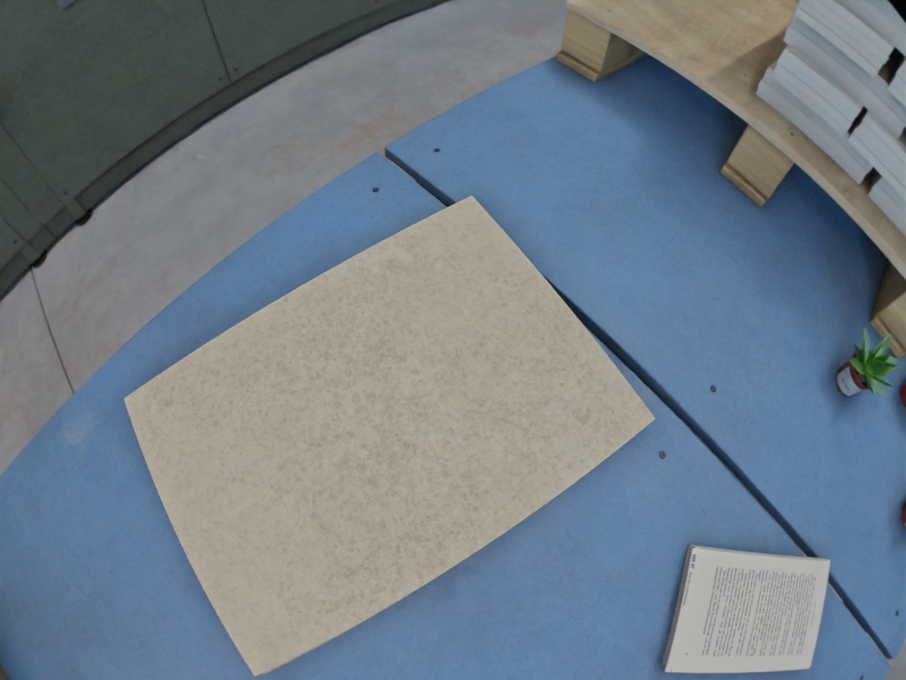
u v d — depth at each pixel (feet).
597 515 1.611
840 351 1.852
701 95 2.498
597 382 1.710
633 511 1.614
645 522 1.598
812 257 2.052
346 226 2.047
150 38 3.388
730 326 1.888
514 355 1.746
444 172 2.163
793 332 1.884
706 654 1.349
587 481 1.657
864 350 1.553
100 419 1.713
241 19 3.973
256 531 1.506
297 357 1.738
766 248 2.055
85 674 1.299
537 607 1.495
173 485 1.552
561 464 1.602
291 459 1.601
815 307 1.938
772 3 2.499
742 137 1.987
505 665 1.419
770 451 1.683
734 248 2.044
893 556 1.462
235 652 1.408
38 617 1.365
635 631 1.450
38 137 3.164
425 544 1.505
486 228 1.949
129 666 1.342
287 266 1.973
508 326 1.788
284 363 1.729
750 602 1.410
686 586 1.451
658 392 1.831
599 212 2.091
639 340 1.859
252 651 1.348
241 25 4.035
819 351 1.850
